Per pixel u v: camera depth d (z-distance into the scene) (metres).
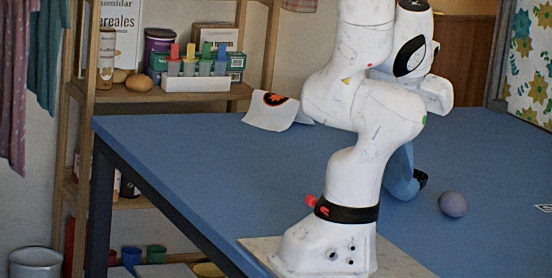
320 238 2.593
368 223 2.618
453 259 2.805
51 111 3.751
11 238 4.329
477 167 3.475
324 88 2.563
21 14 3.683
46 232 4.375
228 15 4.413
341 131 3.675
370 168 2.578
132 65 4.207
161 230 4.551
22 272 4.164
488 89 4.086
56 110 4.261
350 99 2.550
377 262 2.712
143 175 3.216
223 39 4.304
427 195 3.205
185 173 3.178
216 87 4.167
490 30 4.681
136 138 3.414
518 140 3.773
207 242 2.895
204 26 4.291
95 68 3.940
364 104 2.538
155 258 4.445
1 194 4.269
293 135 3.588
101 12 4.117
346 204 2.599
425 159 3.497
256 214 2.950
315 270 2.602
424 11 2.838
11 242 4.333
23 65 3.702
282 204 3.033
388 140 2.543
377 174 2.596
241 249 2.735
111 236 4.478
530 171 3.489
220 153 3.363
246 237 2.805
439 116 3.943
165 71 4.170
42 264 4.319
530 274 2.766
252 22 4.457
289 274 2.583
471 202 3.188
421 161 3.475
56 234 4.320
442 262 2.781
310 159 3.392
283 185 3.166
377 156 2.566
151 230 4.535
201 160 3.290
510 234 2.994
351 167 2.577
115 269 4.317
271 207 3.005
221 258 2.829
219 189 3.090
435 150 3.588
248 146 3.447
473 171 3.436
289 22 4.515
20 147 3.745
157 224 4.537
